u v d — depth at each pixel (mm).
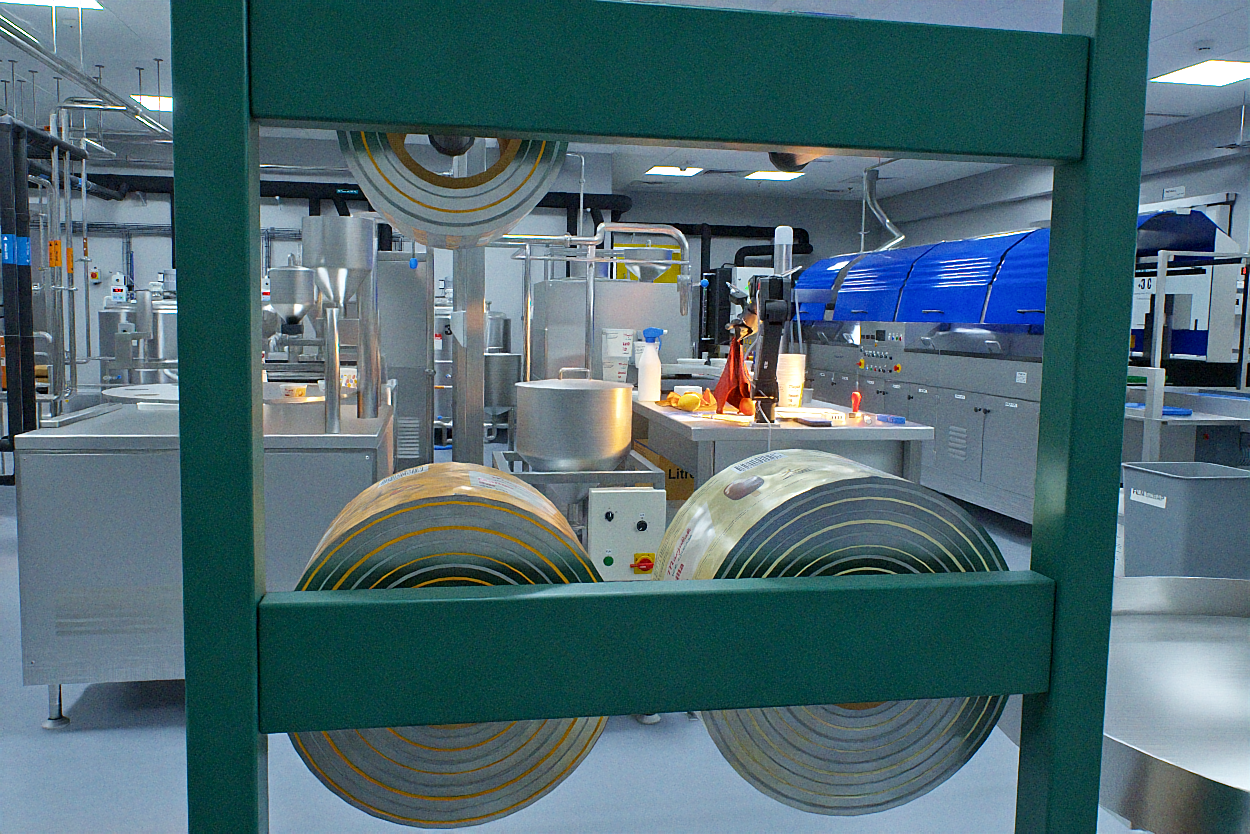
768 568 697
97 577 2768
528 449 2923
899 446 3055
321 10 560
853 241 13942
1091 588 677
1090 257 653
